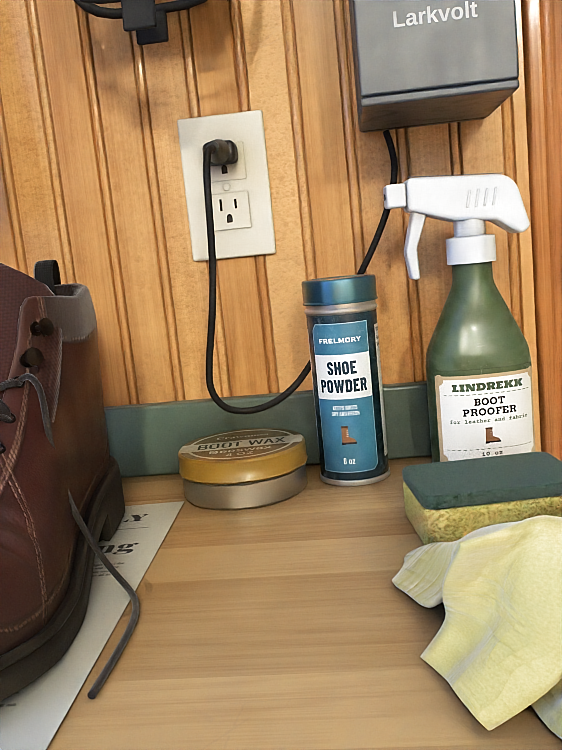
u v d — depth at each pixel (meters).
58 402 0.432
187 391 0.643
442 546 0.375
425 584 0.359
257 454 0.521
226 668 0.320
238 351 0.633
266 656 0.326
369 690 0.294
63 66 0.606
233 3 0.587
